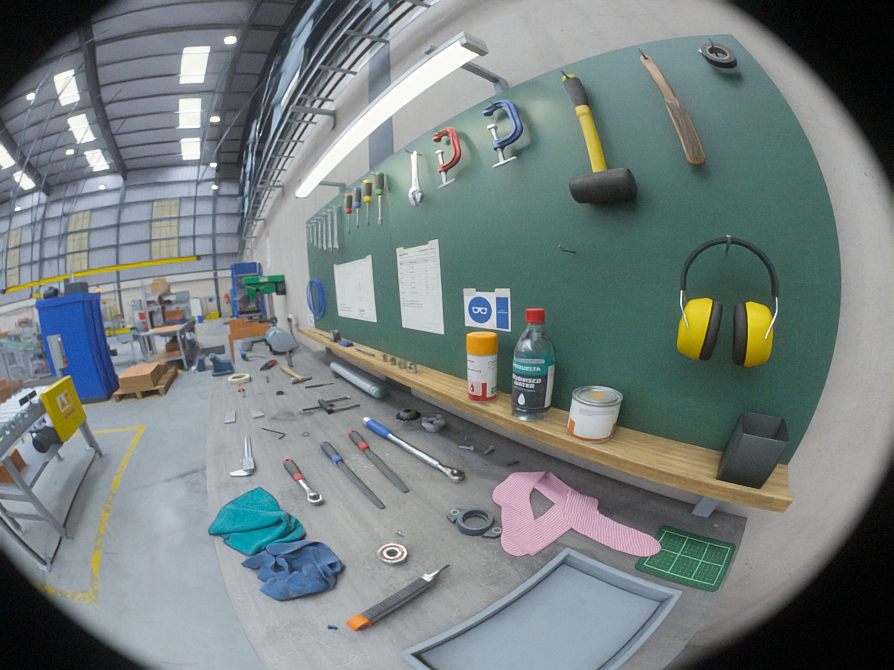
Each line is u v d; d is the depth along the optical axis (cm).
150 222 1136.1
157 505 102.5
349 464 64.7
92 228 907.0
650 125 27.7
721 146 20.2
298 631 16.1
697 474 24.8
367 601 24.4
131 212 1054.7
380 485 56.2
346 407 98.5
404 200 84.6
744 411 25.1
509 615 19.5
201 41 344.7
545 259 52.0
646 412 39.4
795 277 17.4
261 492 50.4
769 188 16.8
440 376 81.1
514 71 46.2
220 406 97.8
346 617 20.6
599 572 23.2
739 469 19.1
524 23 35.0
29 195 505.5
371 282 110.9
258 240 469.1
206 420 231.7
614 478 48.9
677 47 13.5
